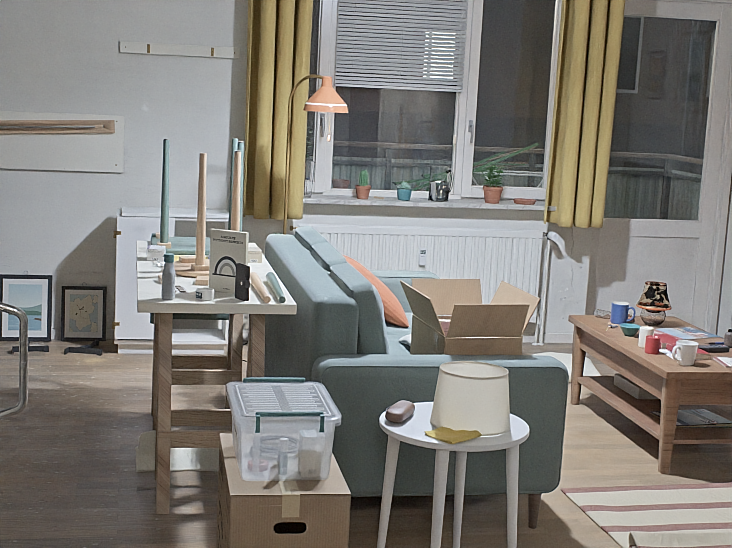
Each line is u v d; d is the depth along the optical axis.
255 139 6.495
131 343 6.301
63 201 6.473
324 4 6.695
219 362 5.221
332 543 3.288
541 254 7.038
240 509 3.227
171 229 6.220
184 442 4.122
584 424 5.440
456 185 7.041
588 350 5.591
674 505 4.419
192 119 6.528
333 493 3.270
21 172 6.407
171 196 6.577
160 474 4.100
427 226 6.879
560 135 6.835
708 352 5.062
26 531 3.884
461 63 6.899
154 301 3.895
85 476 4.427
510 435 3.492
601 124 6.714
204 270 4.390
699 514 4.338
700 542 3.946
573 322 5.677
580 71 6.588
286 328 4.678
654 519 4.265
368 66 6.803
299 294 4.301
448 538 4.006
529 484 4.044
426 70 6.862
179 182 6.572
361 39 6.757
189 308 3.903
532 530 4.116
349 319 3.980
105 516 4.047
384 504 3.675
